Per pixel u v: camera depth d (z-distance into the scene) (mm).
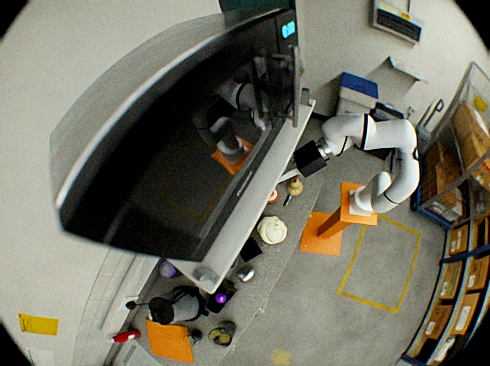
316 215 1581
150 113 109
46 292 205
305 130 2095
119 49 271
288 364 933
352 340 902
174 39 194
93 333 372
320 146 512
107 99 134
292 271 1401
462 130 534
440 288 672
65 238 298
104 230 103
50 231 249
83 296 357
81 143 105
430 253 1005
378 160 1687
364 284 1159
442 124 853
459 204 763
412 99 1032
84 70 223
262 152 338
